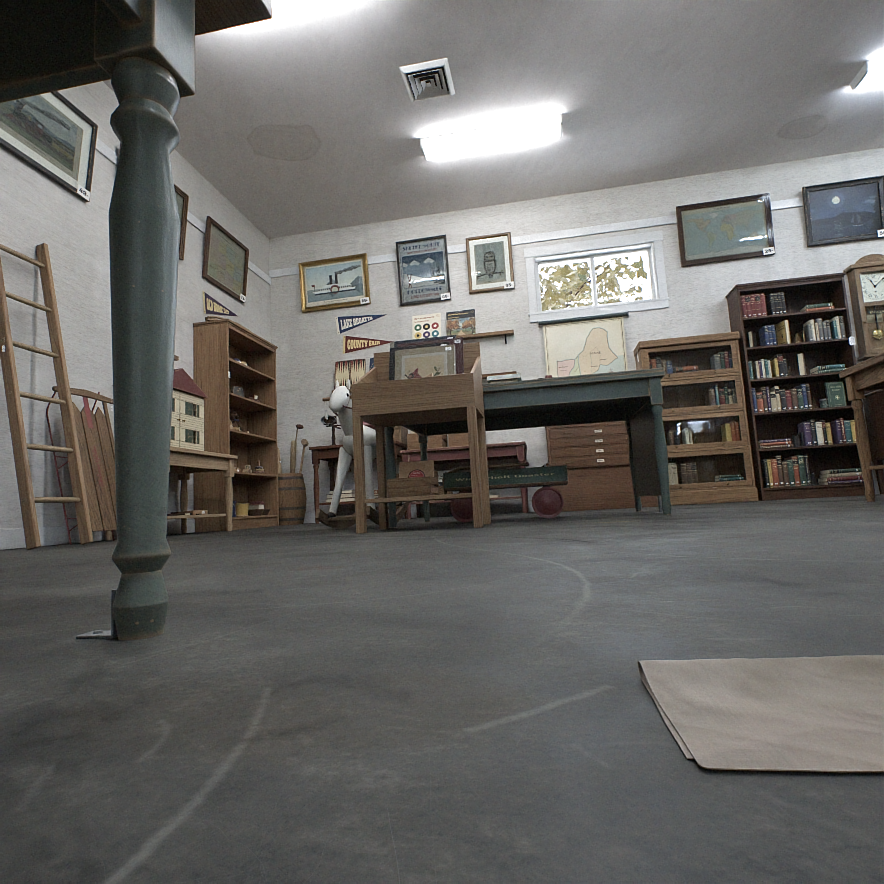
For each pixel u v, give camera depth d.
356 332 6.127
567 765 0.225
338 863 0.170
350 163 5.141
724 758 0.219
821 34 3.961
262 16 0.696
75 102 3.771
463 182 5.541
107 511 3.411
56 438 3.427
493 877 0.160
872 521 1.542
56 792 0.225
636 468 3.628
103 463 3.503
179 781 0.229
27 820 0.205
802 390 5.005
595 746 0.241
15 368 2.931
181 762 0.247
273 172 5.213
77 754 0.262
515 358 5.773
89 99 3.897
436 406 2.616
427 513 3.955
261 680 0.364
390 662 0.390
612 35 3.873
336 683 0.349
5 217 3.200
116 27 0.568
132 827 0.196
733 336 5.086
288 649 0.443
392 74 4.114
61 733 0.289
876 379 3.008
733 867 0.159
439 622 0.515
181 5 0.610
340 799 0.208
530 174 5.467
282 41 3.775
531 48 3.946
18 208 3.287
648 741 0.243
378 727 0.275
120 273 0.541
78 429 3.393
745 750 0.225
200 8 0.680
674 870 0.159
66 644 0.507
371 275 6.167
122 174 0.556
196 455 4.026
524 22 3.729
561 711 0.282
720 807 0.189
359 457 2.658
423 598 0.655
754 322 5.216
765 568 0.748
